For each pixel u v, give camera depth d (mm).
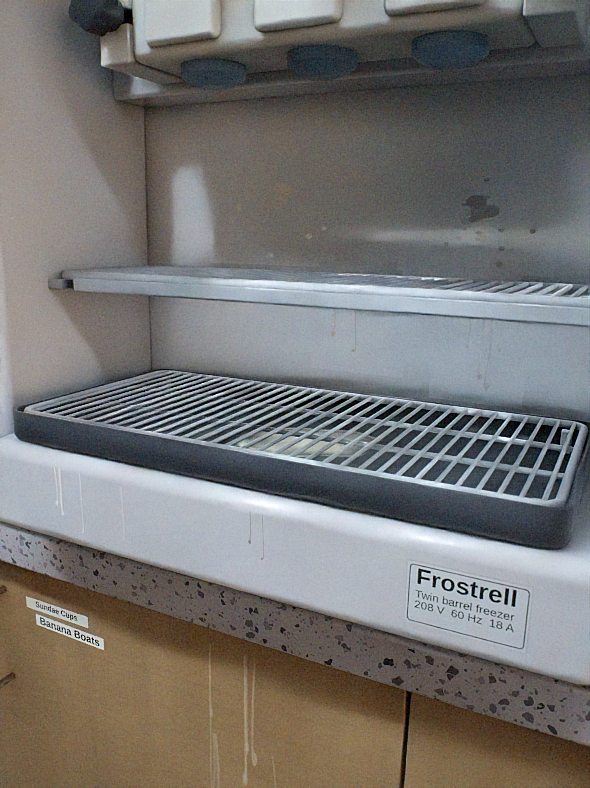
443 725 492
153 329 730
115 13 504
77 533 518
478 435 490
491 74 509
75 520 516
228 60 517
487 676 442
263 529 438
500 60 481
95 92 616
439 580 389
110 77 631
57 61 573
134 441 483
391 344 612
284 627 509
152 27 503
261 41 477
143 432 485
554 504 368
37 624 678
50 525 530
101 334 662
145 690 627
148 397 588
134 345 707
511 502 369
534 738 461
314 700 540
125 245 677
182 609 553
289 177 625
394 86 559
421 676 464
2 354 563
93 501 503
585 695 415
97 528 507
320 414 557
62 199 597
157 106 667
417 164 570
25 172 558
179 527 470
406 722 513
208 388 626
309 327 646
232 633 533
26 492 536
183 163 673
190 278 532
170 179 683
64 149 592
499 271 558
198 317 701
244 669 567
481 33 435
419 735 503
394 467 489
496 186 546
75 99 596
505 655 380
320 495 422
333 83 552
